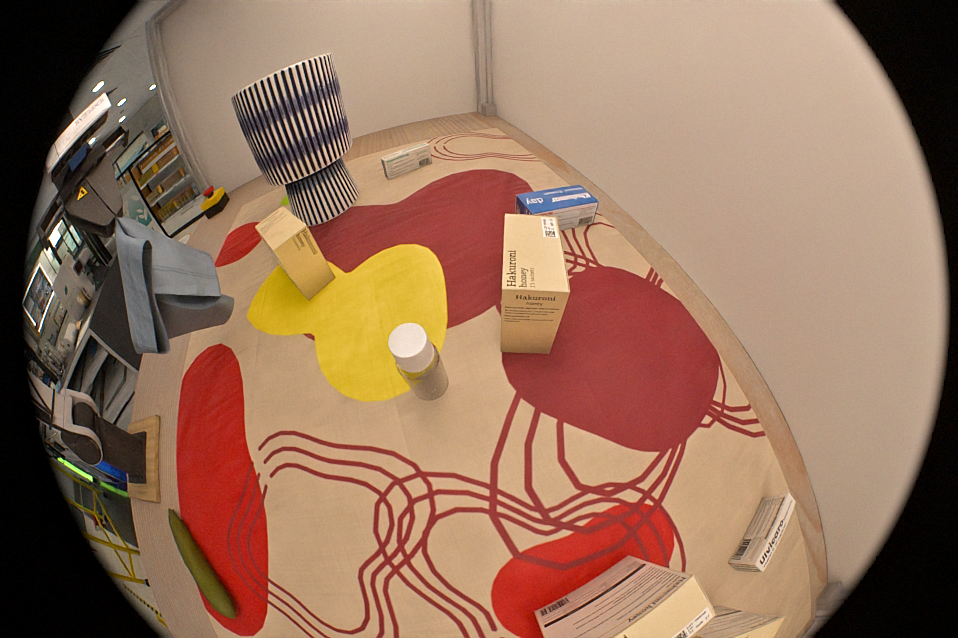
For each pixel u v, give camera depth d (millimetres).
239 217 508
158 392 236
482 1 480
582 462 220
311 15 366
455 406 257
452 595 151
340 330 309
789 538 109
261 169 330
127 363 380
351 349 294
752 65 122
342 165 432
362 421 246
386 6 434
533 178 500
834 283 129
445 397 262
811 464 148
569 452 227
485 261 368
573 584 152
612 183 443
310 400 257
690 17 146
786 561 90
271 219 301
